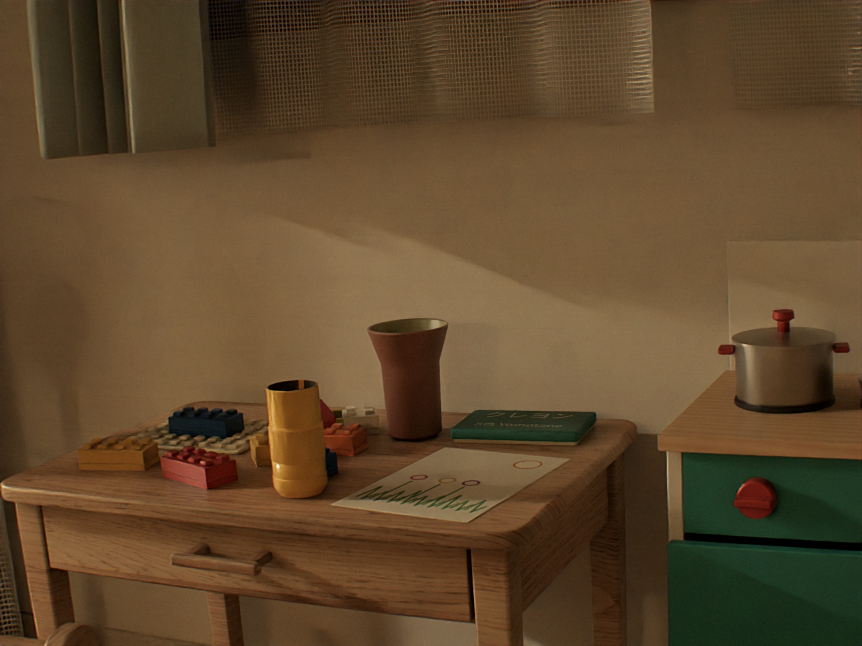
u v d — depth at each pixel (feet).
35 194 5.946
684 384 4.823
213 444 4.852
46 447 6.192
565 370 5.011
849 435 3.712
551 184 4.902
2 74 5.912
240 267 5.539
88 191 5.811
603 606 4.881
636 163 4.751
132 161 5.680
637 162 4.749
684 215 4.711
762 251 4.538
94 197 5.802
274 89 5.320
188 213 5.602
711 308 4.730
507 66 4.890
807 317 4.509
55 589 4.581
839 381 4.369
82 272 5.905
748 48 4.503
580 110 4.512
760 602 3.815
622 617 4.904
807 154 4.484
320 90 5.234
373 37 4.894
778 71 4.374
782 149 4.518
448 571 3.874
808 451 3.696
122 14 4.848
